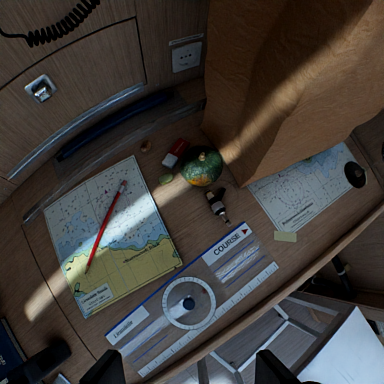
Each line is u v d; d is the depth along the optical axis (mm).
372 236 624
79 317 306
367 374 415
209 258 359
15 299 268
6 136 167
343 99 165
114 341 318
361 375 410
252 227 379
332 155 424
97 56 174
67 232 297
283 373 86
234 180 372
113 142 319
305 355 406
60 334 294
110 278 316
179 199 350
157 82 306
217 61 178
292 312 1307
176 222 349
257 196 381
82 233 304
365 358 411
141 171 334
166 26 189
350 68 102
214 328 362
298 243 399
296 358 1315
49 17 81
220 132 329
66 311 299
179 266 350
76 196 299
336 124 248
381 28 59
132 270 326
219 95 235
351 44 71
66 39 120
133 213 325
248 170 309
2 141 167
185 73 323
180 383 1144
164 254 337
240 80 191
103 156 314
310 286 1242
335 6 56
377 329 731
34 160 254
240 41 136
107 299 315
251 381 1244
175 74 311
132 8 133
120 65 216
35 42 80
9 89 118
